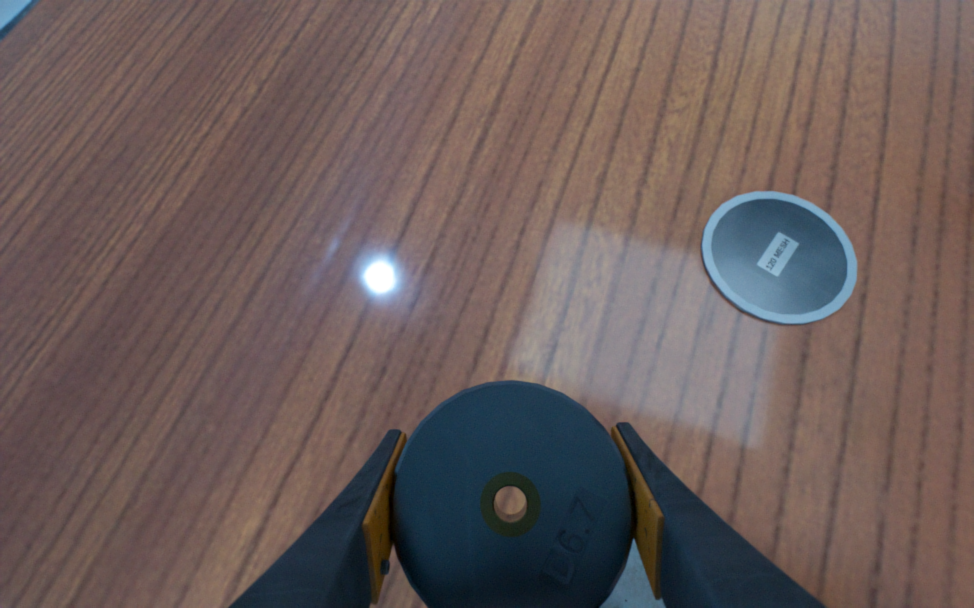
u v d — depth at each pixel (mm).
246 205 253
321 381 216
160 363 223
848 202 236
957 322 212
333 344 222
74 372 223
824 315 214
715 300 221
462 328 222
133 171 265
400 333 223
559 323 221
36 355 227
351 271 236
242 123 274
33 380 223
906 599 176
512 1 299
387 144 263
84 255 246
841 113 256
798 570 180
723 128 256
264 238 245
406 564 96
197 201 255
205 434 210
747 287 221
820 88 263
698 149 252
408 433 206
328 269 237
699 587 70
